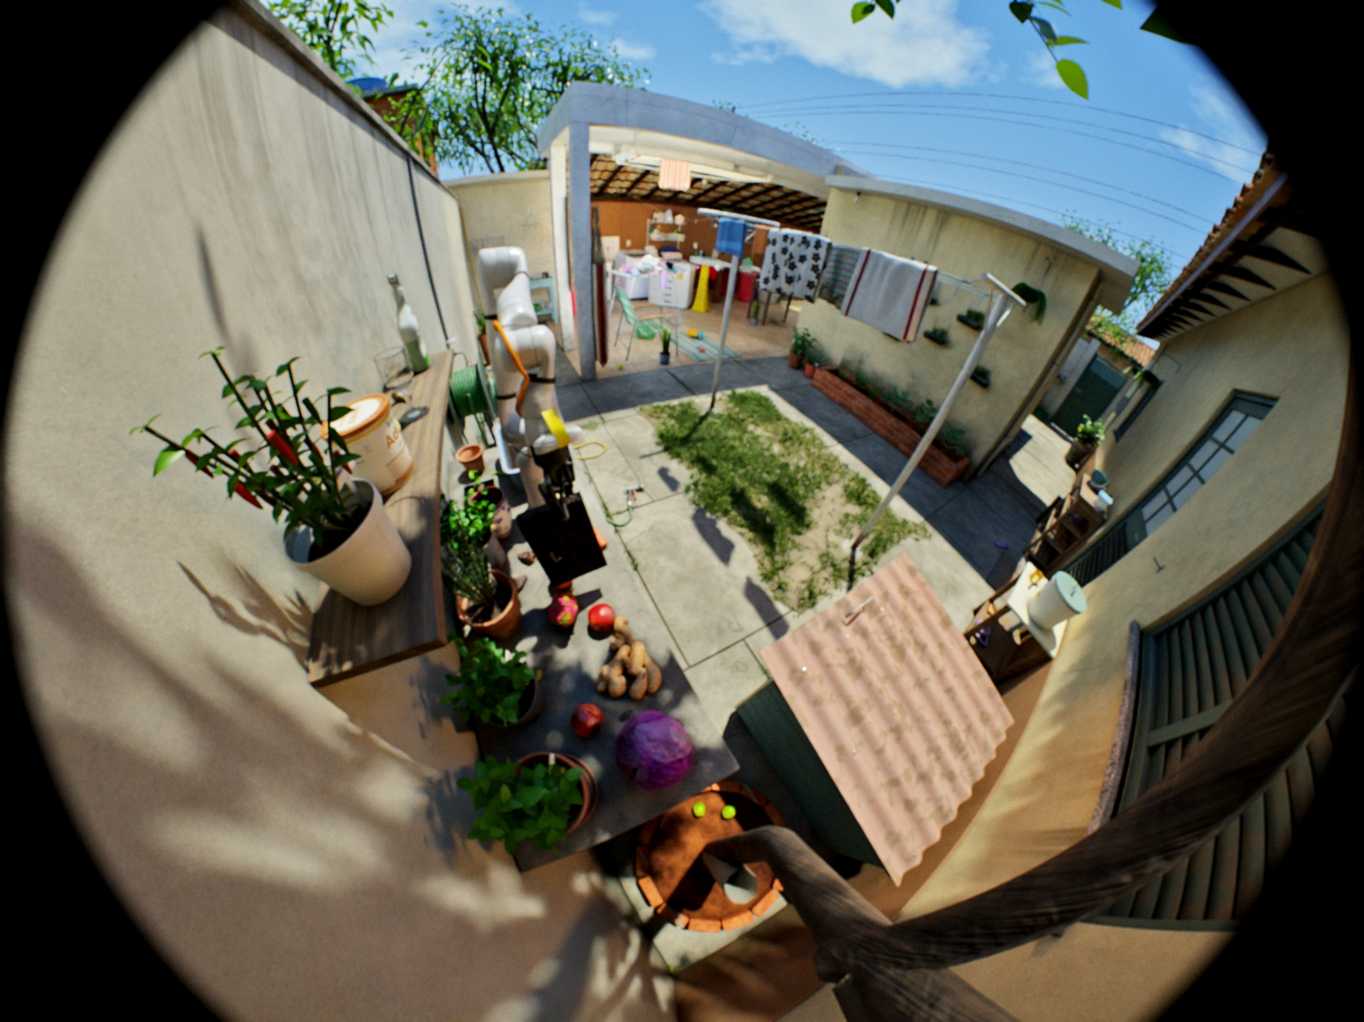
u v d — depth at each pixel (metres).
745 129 2.075
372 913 0.125
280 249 0.228
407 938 0.134
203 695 0.095
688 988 0.527
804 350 4.036
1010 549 2.323
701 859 0.922
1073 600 1.017
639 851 0.905
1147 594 0.695
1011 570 2.137
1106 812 0.291
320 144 0.247
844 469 2.759
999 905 0.079
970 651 0.992
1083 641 0.947
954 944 0.083
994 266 1.886
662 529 2.130
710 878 0.871
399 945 0.121
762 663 1.591
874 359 3.426
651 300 5.987
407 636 0.282
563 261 3.183
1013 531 2.499
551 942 0.324
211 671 0.110
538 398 0.515
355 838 0.170
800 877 0.302
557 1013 0.190
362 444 0.340
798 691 0.868
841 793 0.763
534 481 0.925
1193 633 0.400
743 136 2.126
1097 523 1.632
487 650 0.522
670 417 2.995
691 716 0.676
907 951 0.102
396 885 0.175
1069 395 4.773
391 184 0.668
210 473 0.126
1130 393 3.222
